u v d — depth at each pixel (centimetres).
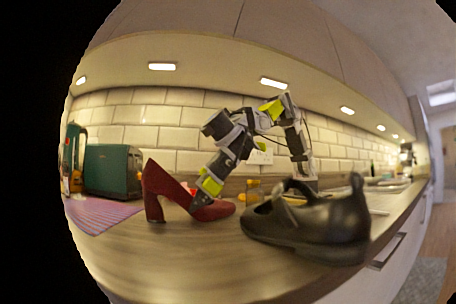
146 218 20.3
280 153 82.8
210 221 28.4
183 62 42.5
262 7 41.4
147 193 20.7
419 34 68.1
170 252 12.8
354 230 11.9
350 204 12.9
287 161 84.2
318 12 64.2
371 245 15.7
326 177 96.9
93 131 29.8
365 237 11.9
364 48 91.2
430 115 254.2
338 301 15.2
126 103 42.7
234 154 32.1
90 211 10.4
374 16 77.1
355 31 105.5
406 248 38.5
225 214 31.5
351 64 67.2
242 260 14.4
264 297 8.3
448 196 233.4
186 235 19.2
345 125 117.0
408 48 99.0
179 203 24.9
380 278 23.8
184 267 10.7
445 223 117.7
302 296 9.5
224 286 9.2
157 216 21.3
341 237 12.2
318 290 10.5
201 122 63.3
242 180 69.5
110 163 26.7
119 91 39.2
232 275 11.2
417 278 57.3
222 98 69.3
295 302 9.1
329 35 62.1
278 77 61.2
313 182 57.7
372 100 73.1
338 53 61.9
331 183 98.9
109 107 36.2
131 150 33.7
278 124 56.3
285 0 50.1
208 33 30.7
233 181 67.3
